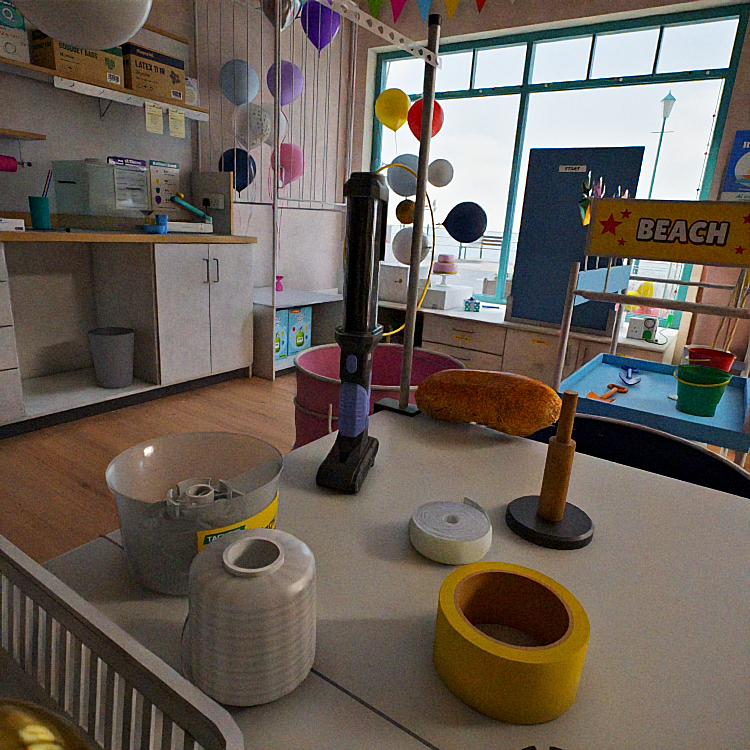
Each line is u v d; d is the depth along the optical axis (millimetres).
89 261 3111
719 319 3467
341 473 608
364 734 325
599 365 2078
